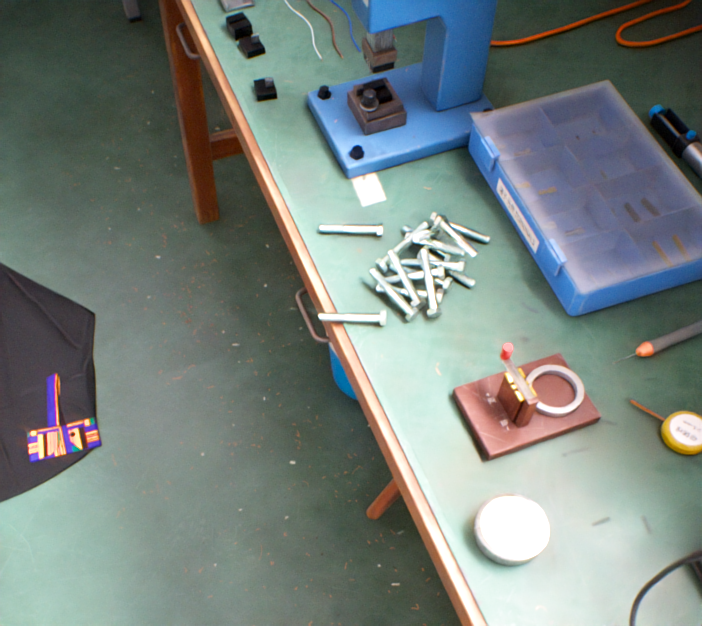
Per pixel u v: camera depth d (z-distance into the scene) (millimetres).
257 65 895
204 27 929
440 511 612
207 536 1439
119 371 1630
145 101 2063
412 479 629
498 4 946
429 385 673
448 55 766
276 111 855
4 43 2180
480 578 584
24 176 1923
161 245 1809
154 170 1934
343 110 828
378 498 1367
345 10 944
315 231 766
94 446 1533
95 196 1889
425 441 645
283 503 1472
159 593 1384
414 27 927
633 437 645
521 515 590
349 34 921
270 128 842
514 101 859
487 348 692
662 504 614
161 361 1642
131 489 1490
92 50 2168
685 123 836
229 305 1719
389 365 684
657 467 631
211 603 1374
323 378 1618
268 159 818
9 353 1645
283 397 1594
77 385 1602
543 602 574
